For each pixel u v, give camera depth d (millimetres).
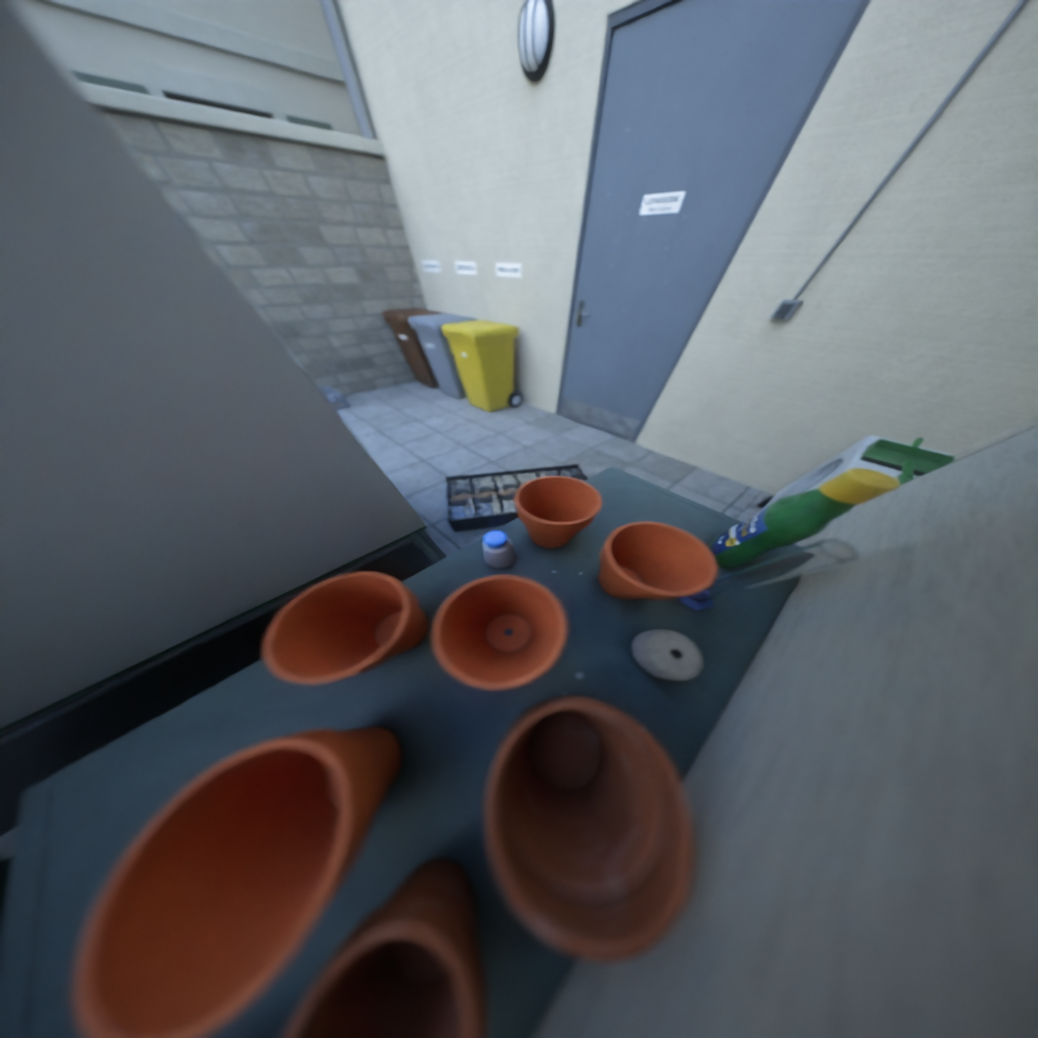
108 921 147
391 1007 188
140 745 304
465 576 466
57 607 317
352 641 340
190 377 250
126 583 344
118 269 192
